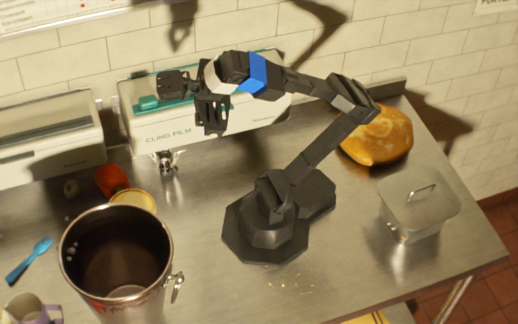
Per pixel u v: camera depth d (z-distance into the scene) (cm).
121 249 134.9
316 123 177.9
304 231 153.9
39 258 146.8
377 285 146.0
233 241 151.3
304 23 154.7
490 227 157.3
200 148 170.6
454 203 148.8
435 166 169.7
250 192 151.7
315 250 151.6
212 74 110.7
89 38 136.0
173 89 113.0
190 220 155.8
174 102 142.6
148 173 164.5
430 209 147.2
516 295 244.8
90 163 145.6
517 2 174.9
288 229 147.9
